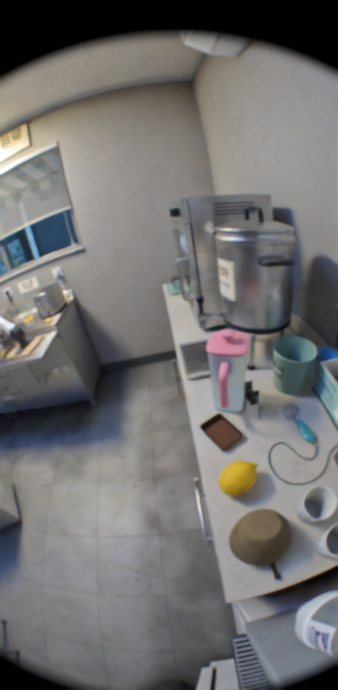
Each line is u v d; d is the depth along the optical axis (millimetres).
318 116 269
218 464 536
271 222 524
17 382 1713
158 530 1133
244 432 595
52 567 922
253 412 642
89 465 1557
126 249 1693
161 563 964
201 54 357
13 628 443
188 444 1598
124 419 1875
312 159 426
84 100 765
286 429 573
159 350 2344
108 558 1000
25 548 1008
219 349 535
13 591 708
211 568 904
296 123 368
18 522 1168
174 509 1232
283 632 171
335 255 551
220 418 646
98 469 1523
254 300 622
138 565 961
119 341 2226
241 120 627
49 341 1368
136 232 1614
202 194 1460
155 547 1048
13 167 1036
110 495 1351
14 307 1830
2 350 1432
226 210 698
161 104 901
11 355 1295
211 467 533
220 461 541
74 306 1856
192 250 790
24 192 1223
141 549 1043
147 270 1828
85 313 1996
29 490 1395
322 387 595
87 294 1887
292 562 307
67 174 1208
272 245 510
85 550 1039
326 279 640
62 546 1053
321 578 492
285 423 589
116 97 802
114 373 2389
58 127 898
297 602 329
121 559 995
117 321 2091
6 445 1776
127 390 2150
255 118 531
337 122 231
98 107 846
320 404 609
